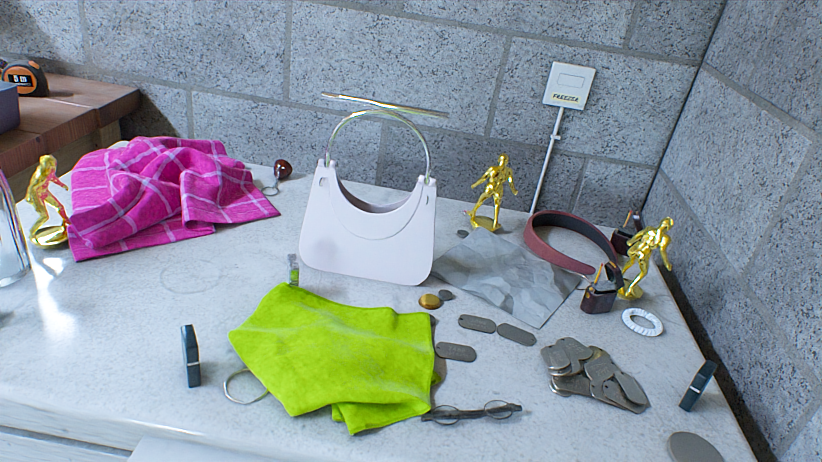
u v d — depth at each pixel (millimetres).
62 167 1105
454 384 621
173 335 626
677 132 1119
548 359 667
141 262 733
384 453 530
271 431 534
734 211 860
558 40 1080
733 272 835
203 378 578
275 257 786
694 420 624
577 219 970
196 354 545
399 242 749
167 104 1244
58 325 614
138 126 1279
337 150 1250
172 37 1166
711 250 906
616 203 1232
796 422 651
